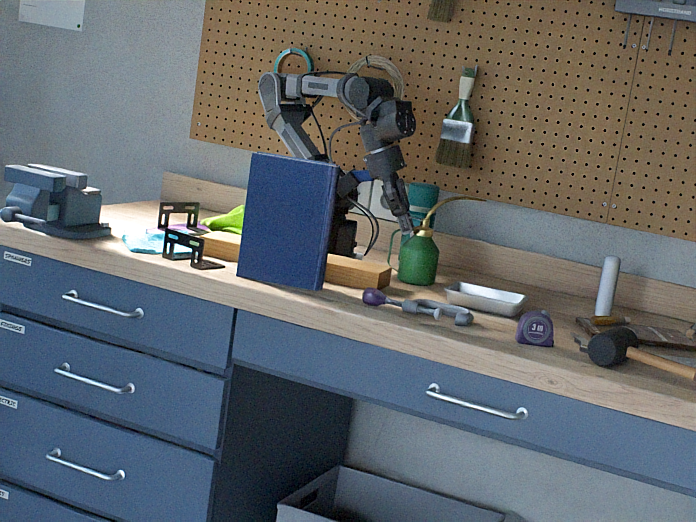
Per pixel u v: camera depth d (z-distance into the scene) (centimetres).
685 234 251.6
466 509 271.6
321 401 271.3
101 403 244.6
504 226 271.2
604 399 197.3
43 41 321.9
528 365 202.4
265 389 246.0
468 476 281.5
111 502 246.1
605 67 255.2
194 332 232.9
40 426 252.2
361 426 292.4
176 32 303.5
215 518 238.7
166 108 307.2
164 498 240.2
